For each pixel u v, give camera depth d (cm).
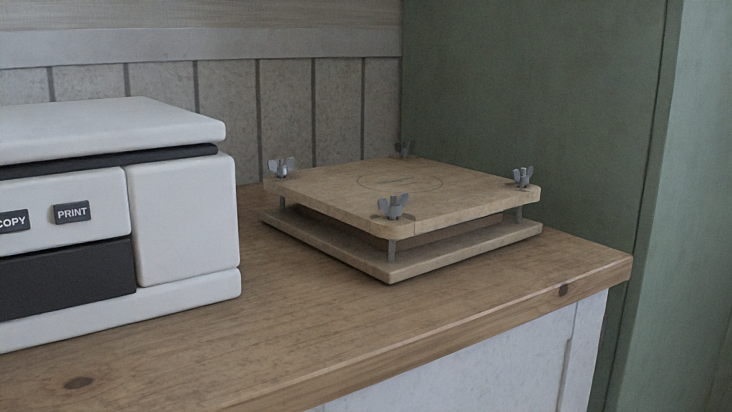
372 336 42.3
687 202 69.1
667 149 61.7
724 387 97.8
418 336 42.5
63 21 67.4
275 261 56.1
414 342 42.2
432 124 92.1
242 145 85.4
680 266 72.6
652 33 59.9
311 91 89.8
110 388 35.1
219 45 78.9
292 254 57.9
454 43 85.1
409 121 96.8
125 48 71.9
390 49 95.6
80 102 56.5
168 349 39.9
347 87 93.4
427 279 52.4
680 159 64.1
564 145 72.0
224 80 81.3
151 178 41.1
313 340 41.6
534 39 73.1
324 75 90.4
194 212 43.7
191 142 42.7
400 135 99.4
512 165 79.7
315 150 92.9
